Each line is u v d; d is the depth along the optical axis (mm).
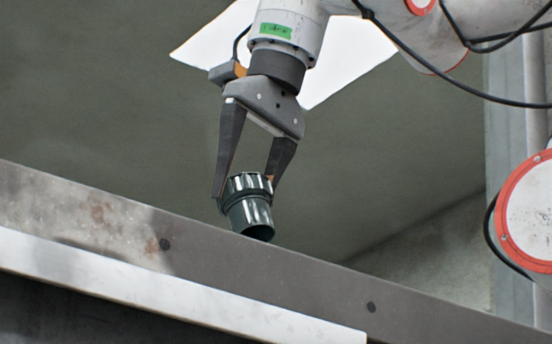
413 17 1571
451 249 5627
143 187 5664
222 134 1536
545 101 2232
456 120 5094
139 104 5084
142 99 5052
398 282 5852
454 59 1647
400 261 5881
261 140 5283
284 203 5739
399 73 4828
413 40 1602
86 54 4802
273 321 859
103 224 842
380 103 5010
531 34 2270
